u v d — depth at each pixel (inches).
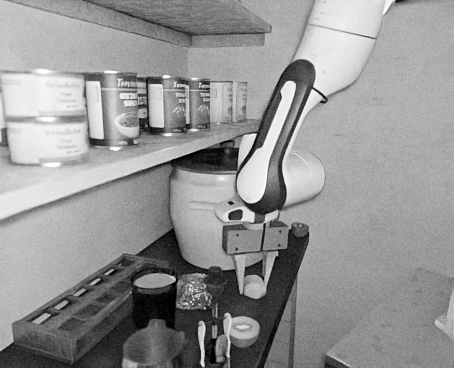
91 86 21.88
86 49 31.80
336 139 45.60
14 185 14.09
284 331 48.43
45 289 29.93
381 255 46.75
